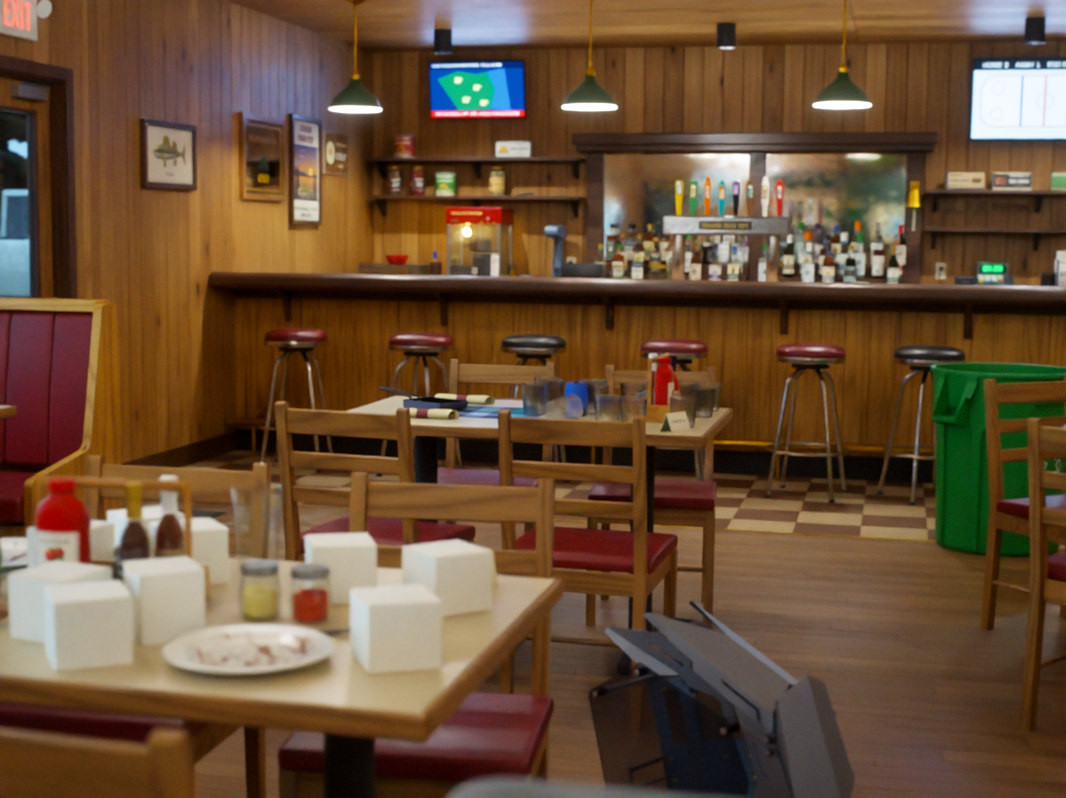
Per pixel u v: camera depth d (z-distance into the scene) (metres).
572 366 8.746
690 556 6.340
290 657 2.013
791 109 10.741
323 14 9.458
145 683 1.913
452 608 2.265
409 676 1.959
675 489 5.212
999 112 10.287
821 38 10.331
